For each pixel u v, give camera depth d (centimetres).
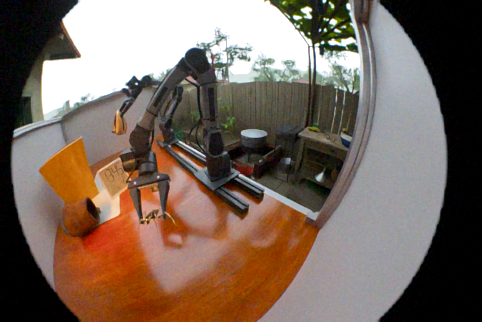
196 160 67.2
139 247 24.6
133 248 23.8
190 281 19.0
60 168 18.6
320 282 7.7
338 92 116.4
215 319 11.1
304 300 7.0
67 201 21.8
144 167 30.5
